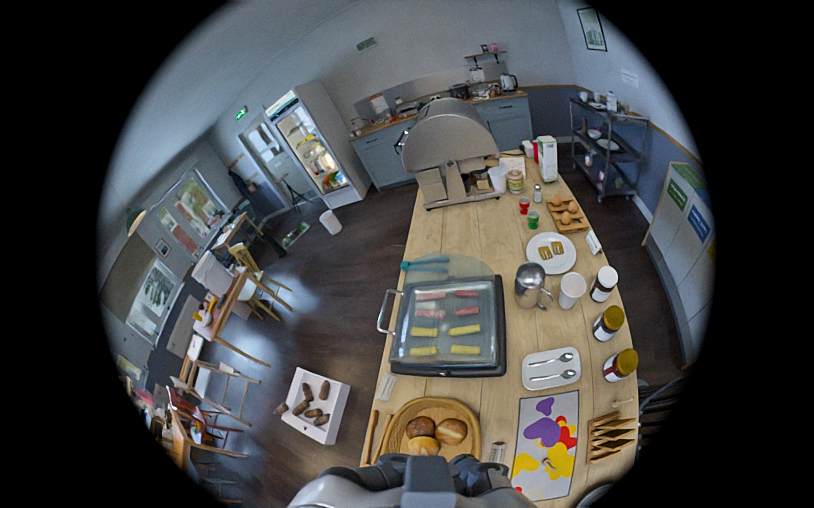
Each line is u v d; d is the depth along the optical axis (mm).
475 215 935
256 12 645
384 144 2485
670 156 618
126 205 1282
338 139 2631
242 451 1120
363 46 1854
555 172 815
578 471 214
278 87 2311
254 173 3671
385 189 3102
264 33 1080
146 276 1826
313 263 2601
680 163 472
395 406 544
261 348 1980
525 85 1936
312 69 2126
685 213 492
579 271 577
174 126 1328
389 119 2399
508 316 602
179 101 992
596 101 1198
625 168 1351
